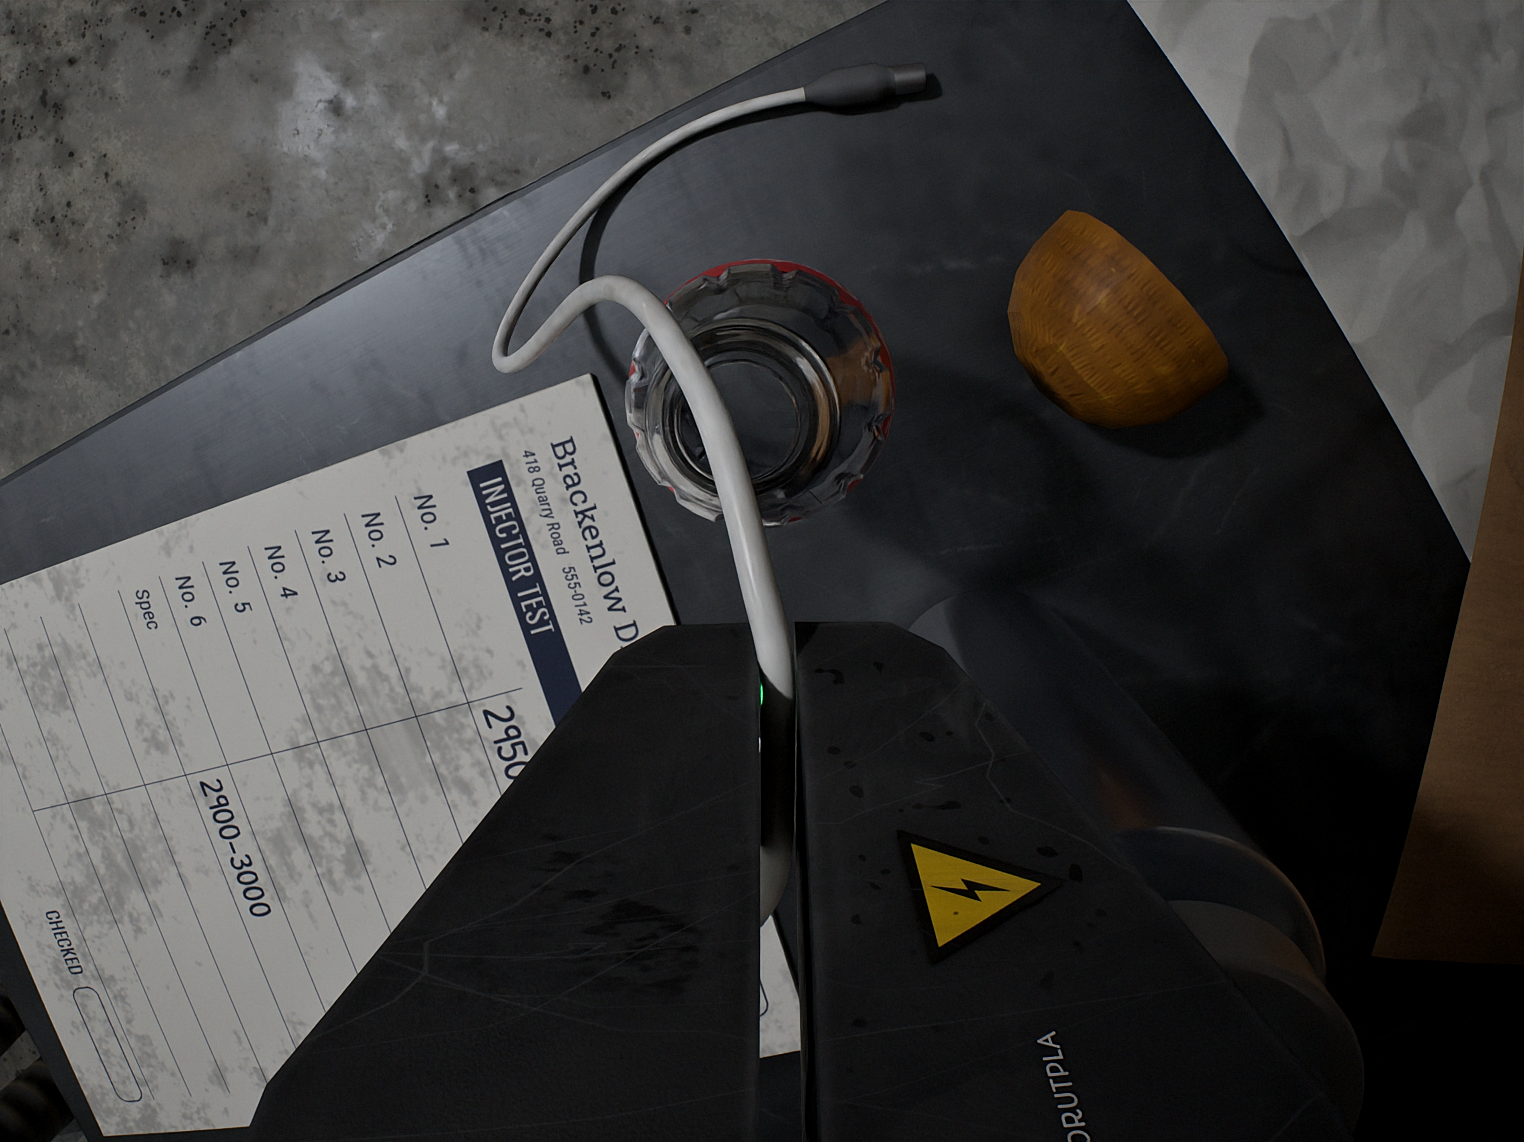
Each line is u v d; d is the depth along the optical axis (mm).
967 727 95
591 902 82
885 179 283
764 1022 308
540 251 308
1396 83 245
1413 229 246
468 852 89
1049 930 73
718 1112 64
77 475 353
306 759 337
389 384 323
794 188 289
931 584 289
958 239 280
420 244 317
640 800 92
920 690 100
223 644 341
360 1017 75
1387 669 259
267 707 339
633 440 306
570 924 81
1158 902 74
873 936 75
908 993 70
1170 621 274
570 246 306
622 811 91
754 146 291
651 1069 68
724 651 110
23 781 368
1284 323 260
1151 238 267
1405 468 254
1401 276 248
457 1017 74
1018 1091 62
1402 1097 264
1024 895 76
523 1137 64
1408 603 257
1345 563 260
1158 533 273
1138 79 264
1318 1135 55
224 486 339
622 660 111
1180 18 257
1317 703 265
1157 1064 62
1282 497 264
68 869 366
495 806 94
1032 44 270
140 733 353
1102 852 79
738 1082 66
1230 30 255
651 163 298
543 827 91
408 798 330
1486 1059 256
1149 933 71
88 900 366
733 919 79
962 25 274
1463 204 242
